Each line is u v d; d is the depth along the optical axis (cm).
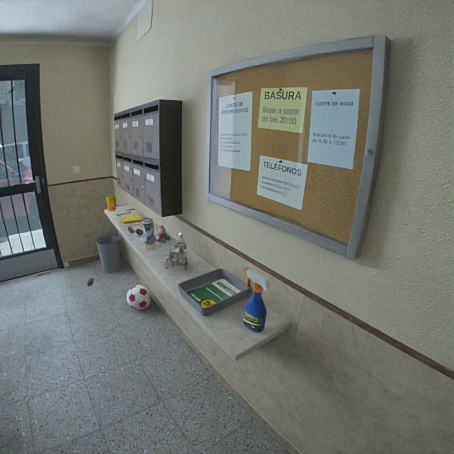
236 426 119.7
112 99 231.8
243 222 101.6
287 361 95.1
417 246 50.9
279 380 101.5
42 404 113.7
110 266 261.8
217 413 127.3
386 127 51.3
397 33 42.2
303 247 79.7
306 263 79.8
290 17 62.6
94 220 273.6
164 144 123.8
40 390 122.2
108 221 284.8
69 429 104.0
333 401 78.1
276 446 108.0
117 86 211.9
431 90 40.8
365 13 46.0
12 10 114.7
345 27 51.3
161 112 116.9
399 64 44.4
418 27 38.2
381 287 60.0
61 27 161.2
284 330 88.9
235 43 83.3
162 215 136.1
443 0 32.1
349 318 68.7
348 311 69.5
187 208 137.4
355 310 67.5
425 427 50.2
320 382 82.2
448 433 44.6
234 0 77.7
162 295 203.7
